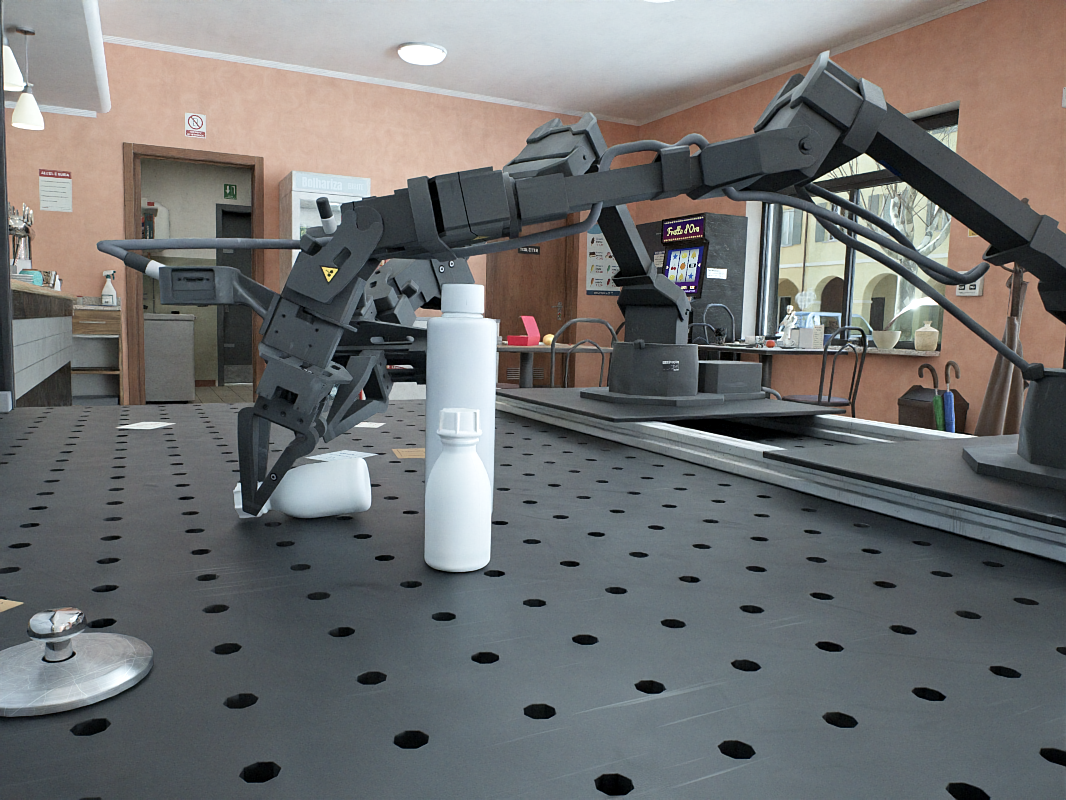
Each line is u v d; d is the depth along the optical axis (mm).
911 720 294
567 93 7002
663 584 443
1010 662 348
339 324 543
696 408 1045
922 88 5066
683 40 5609
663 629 377
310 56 6171
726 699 308
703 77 6435
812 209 568
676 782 250
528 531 547
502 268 7556
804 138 524
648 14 5155
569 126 946
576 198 544
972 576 471
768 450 742
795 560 495
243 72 6258
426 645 351
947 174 561
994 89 4637
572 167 900
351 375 636
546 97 7146
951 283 628
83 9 3830
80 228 5876
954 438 816
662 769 258
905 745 276
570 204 545
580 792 244
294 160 6505
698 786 249
